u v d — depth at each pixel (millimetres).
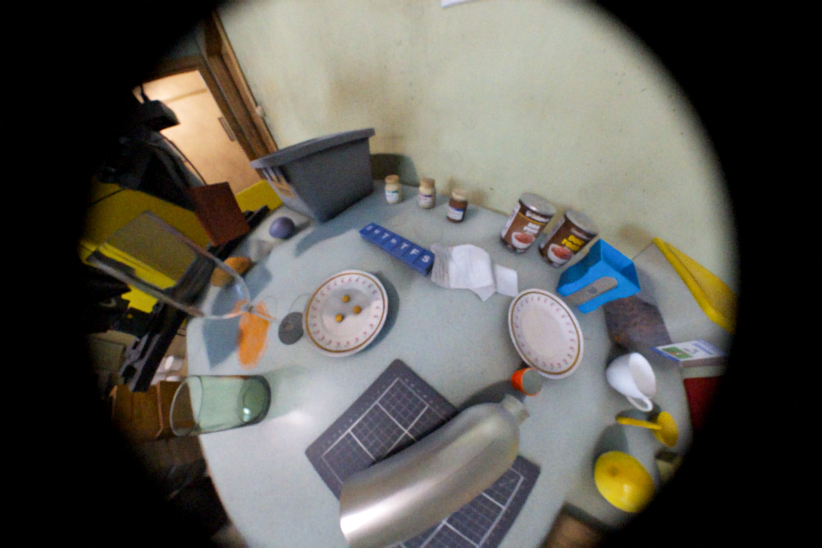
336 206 373
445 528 62
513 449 73
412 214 371
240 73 391
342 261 282
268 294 240
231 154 1701
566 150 202
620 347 144
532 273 250
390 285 246
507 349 176
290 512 63
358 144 315
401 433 125
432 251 272
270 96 486
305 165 243
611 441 78
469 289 236
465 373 164
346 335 192
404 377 162
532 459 93
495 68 165
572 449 88
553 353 159
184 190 104
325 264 280
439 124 320
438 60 197
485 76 186
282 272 273
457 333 195
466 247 265
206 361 153
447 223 344
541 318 192
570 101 139
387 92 305
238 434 103
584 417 105
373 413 138
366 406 142
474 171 371
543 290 206
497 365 165
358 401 145
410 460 83
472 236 314
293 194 317
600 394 116
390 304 225
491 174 348
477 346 182
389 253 290
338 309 217
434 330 199
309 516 64
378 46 207
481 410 106
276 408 132
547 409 123
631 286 110
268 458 94
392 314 216
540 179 278
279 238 333
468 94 230
